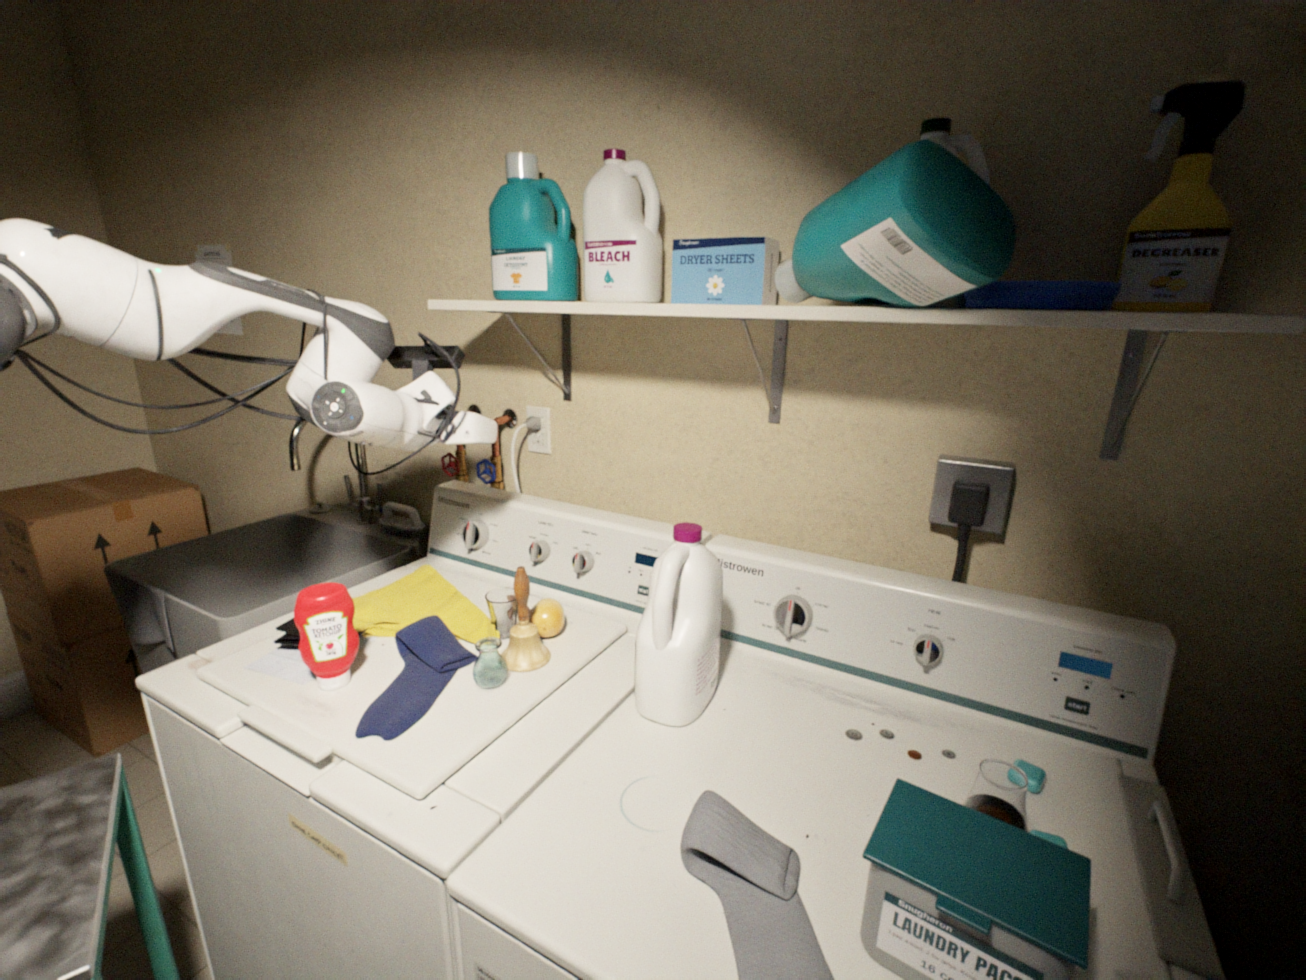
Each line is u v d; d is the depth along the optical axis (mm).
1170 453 930
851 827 720
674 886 643
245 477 2243
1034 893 513
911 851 550
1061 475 1005
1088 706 853
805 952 571
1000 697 905
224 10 1715
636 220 1153
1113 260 909
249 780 860
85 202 2254
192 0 1770
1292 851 972
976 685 920
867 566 1038
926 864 538
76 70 2154
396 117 1506
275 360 894
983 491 990
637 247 1137
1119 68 858
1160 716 819
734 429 1265
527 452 1554
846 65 1017
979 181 703
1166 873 658
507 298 1291
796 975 550
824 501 1209
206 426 2292
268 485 2180
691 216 1204
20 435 2198
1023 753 847
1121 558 991
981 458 1056
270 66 1678
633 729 880
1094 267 922
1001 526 1025
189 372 843
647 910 617
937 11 941
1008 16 902
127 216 2216
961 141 888
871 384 1115
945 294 758
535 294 1252
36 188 2138
